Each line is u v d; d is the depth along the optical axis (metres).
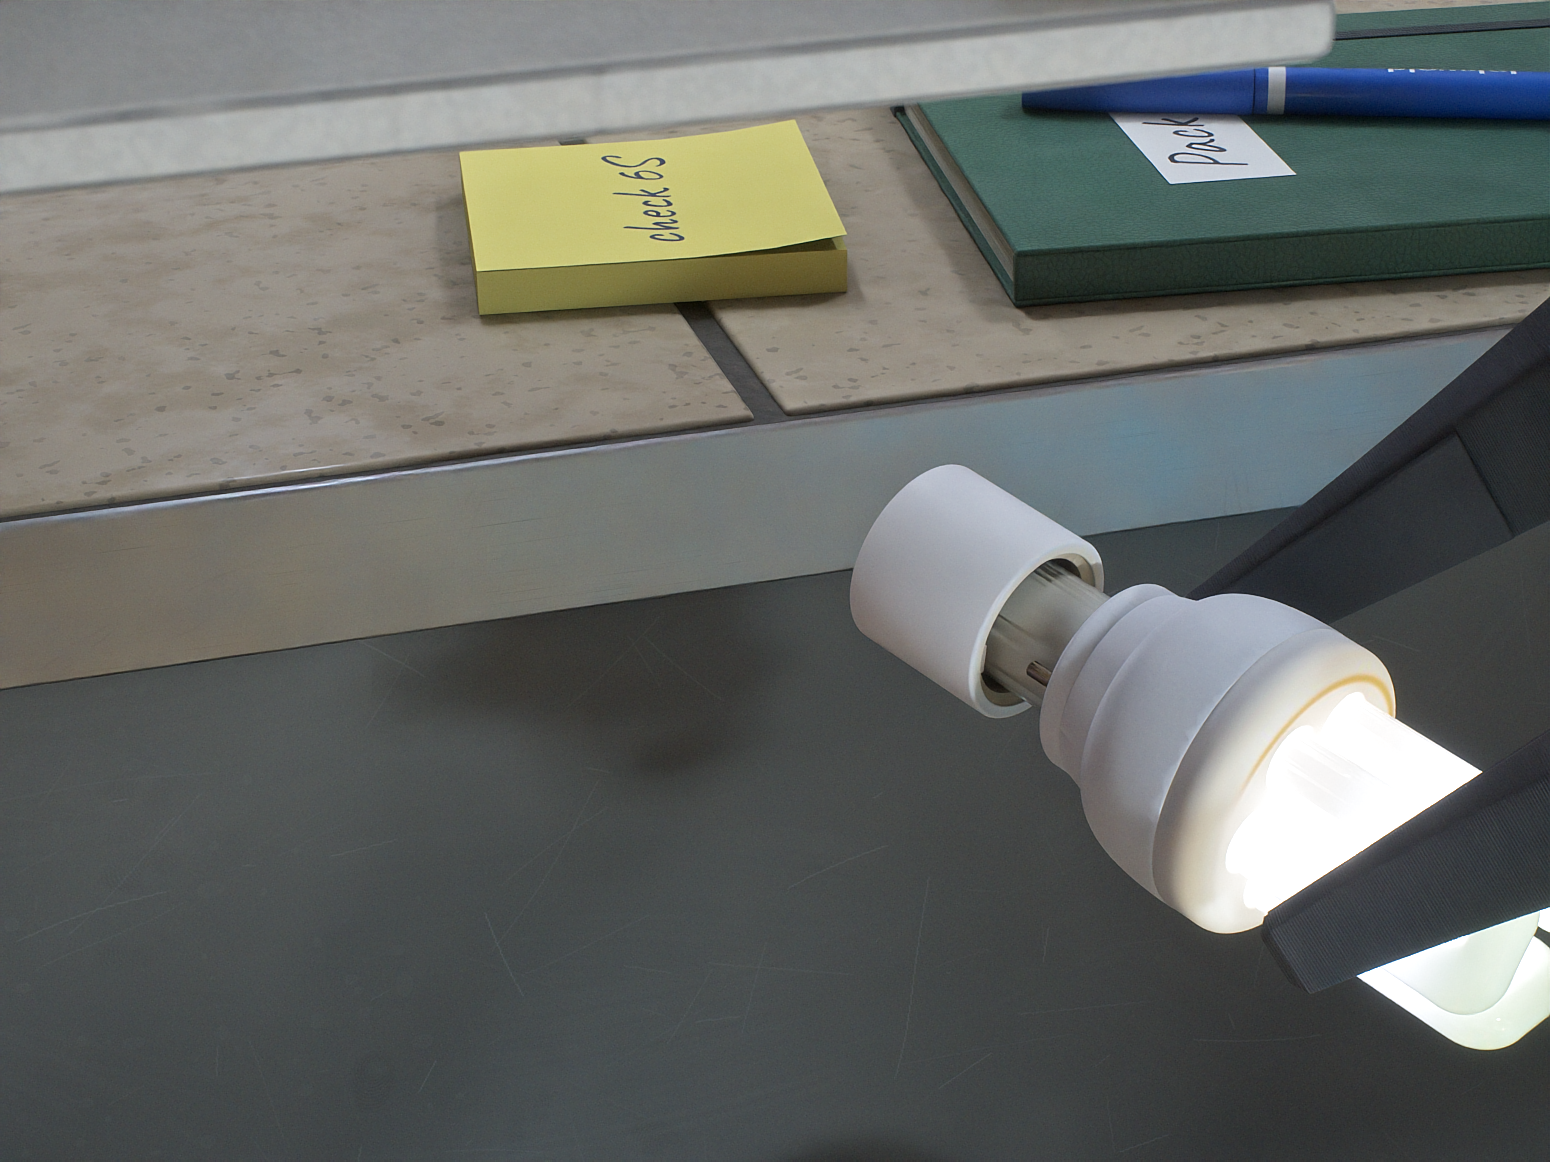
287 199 0.710
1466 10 0.786
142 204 0.708
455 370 0.618
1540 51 0.754
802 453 0.595
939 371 0.614
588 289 0.645
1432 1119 0.712
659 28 0.116
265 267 0.671
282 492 0.569
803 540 0.603
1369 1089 0.703
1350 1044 0.697
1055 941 0.662
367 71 0.112
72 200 0.711
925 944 0.653
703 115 0.114
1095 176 0.678
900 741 0.631
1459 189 0.667
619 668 0.606
